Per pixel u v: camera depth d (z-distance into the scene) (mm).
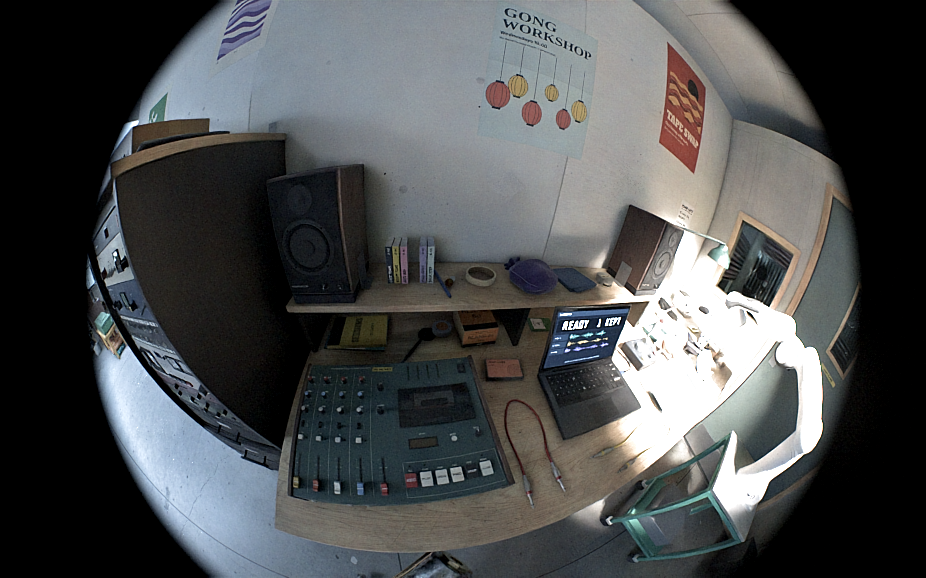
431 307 525
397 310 509
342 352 590
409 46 311
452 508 301
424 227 643
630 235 702
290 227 335
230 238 256
